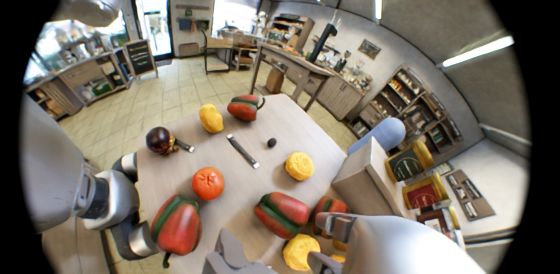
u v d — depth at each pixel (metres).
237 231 0.144
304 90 2.656
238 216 0.161
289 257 0.117
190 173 0.172
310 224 0.136
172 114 0.985
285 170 0.252
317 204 0.201
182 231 0.074
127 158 0.138
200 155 0.201
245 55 2.221
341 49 1.791
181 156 0.181
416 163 0.107
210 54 2.692
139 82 1.011
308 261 0.076
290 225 0.126
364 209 0.196
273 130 0.317
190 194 0.150
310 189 0.241
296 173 0.222
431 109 0.722
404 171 0.131
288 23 2.126
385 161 0.190
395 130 0.901
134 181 0.143
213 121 0.200
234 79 1.904
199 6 1.187
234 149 0.240
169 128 0.201
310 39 2.179
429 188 0.086
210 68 1.758
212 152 0.216
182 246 0.063
